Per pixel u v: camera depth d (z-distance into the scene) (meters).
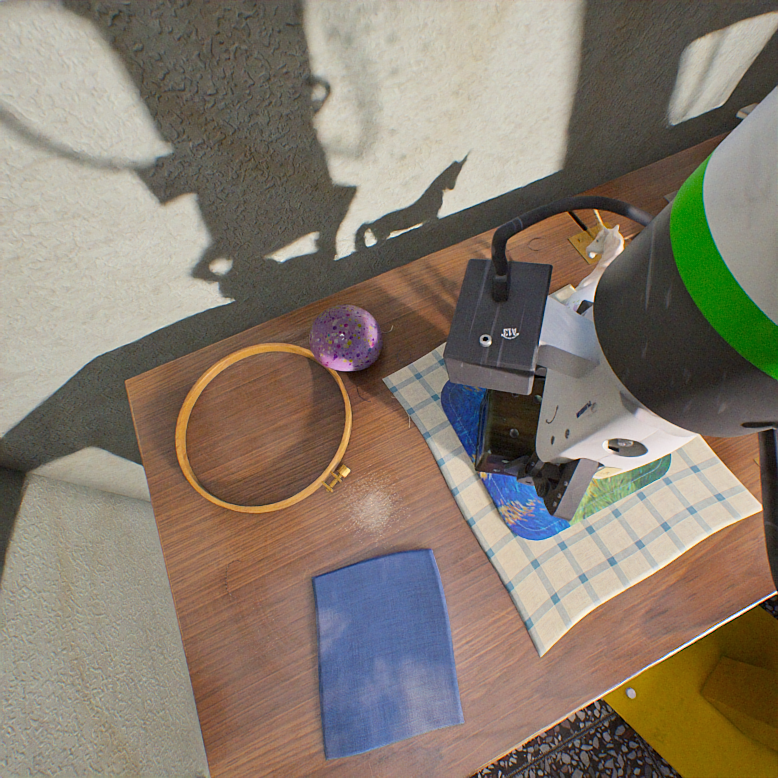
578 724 0.920
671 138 0.616
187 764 0.669
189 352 0.549
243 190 0.391
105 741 0.548
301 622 0.352
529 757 0.901
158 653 0.713
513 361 0.205
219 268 0.455
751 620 0.974
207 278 0.460
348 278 0.565
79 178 0.324
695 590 0.349
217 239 0.424
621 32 0.427
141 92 0.296
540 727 0.317
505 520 0.374
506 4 0.355
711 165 0.133
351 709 0.324
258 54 0.307
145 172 0.341
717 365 0.140
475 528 0.375
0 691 0.454
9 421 0.511
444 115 0.418
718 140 0.556
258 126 0.349
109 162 0.324
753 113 0.125
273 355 0.456
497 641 0.340
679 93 0.542
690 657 0.950
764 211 0.111
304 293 0.551
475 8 0.346
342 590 0.359
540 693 0.325
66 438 0.587
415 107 0.397
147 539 0.825
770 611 0.990
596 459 0.240
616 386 0.201
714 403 0.153
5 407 0.489
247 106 0.333
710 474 0.384
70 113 0.289
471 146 0.466
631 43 0.444
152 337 0.497
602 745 0.905
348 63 0.339
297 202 0.428
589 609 0.346
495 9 0.354
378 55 0.344
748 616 0.977
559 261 0.489
